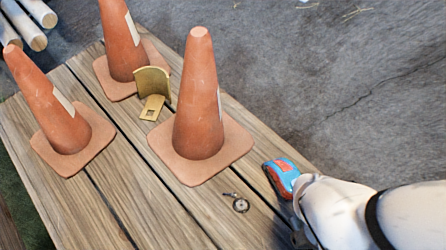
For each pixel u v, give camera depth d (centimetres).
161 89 72.3
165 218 60.7
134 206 63.6
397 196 24.3
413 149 113.4
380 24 141.2
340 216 29.5
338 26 147.0
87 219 65.0
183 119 54.7
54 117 61.9
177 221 59.9
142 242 59.7
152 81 71.0
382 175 111.2
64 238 64.3
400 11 141.4
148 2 192.9
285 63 145.1
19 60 50.3
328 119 126.5
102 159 71.0
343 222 29.4
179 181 63.6
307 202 34.7
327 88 133.3
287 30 154.3
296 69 142.0
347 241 30.0
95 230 63.3
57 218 66.9
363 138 119.1
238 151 62.1
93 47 89.9
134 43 70.1
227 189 60.3
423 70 126.6
